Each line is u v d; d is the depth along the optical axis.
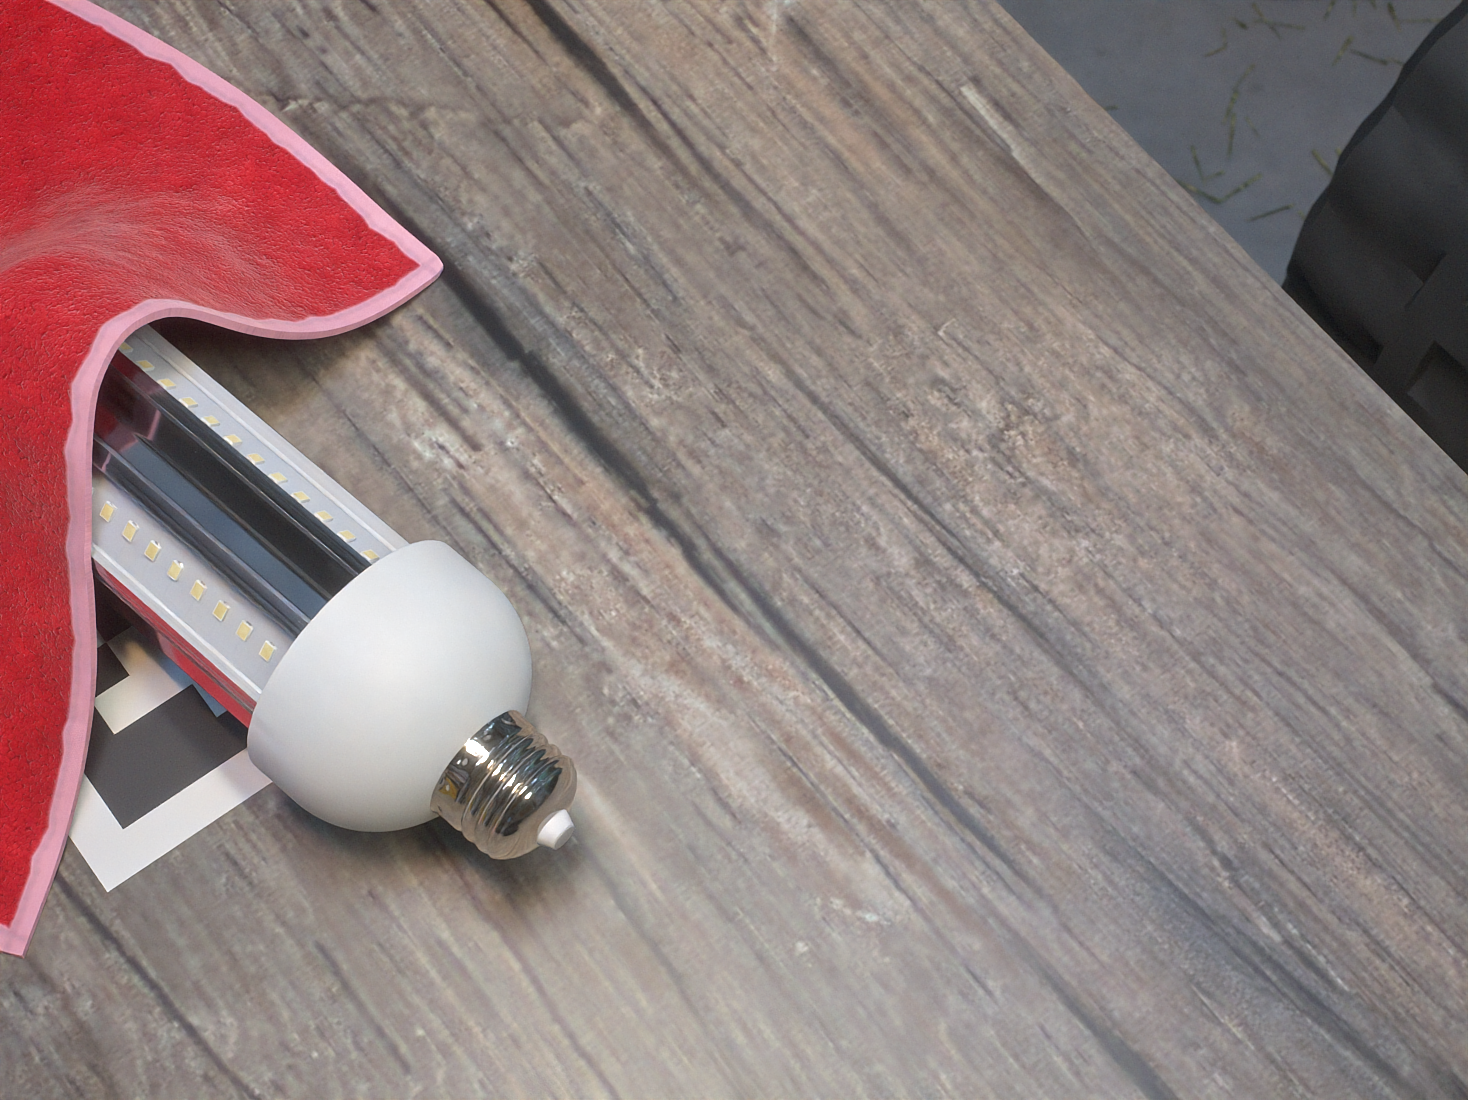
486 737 0.526
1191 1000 0.548
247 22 0.658
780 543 0.595
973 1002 0.548
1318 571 0.593
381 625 0.518
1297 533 0.597
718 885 0.558
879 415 0.610
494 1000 0.547
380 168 0.639
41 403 0.539
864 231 0.633
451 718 0.521
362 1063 0.540
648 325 0.620
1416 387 1.004
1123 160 0.643
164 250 0.591
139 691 0.577
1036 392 0.613
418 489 0.600
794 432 0.608
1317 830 0.566
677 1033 0.544
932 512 0.599
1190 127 1.510
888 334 0.620
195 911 0.555
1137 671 0.582
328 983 0.548
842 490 0.601
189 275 0.584
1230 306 0.624
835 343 0.618
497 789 0.522
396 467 0.602
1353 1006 0.548
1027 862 0.562
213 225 0.614
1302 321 0.623
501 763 0.524
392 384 0.612
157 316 0.546
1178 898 0.558
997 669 0.582
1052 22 1.542
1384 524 0.599
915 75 0.653
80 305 0.545
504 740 0.527
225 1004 0.546
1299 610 0.589
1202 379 0.615
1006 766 0.571
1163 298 0.625
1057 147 0.644
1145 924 0.556
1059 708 0.578
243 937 0.552
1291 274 1.043
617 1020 0.545
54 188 0.632
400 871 0.559
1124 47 1.534
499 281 0.625
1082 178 0.640
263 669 0.534
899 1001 0.548
